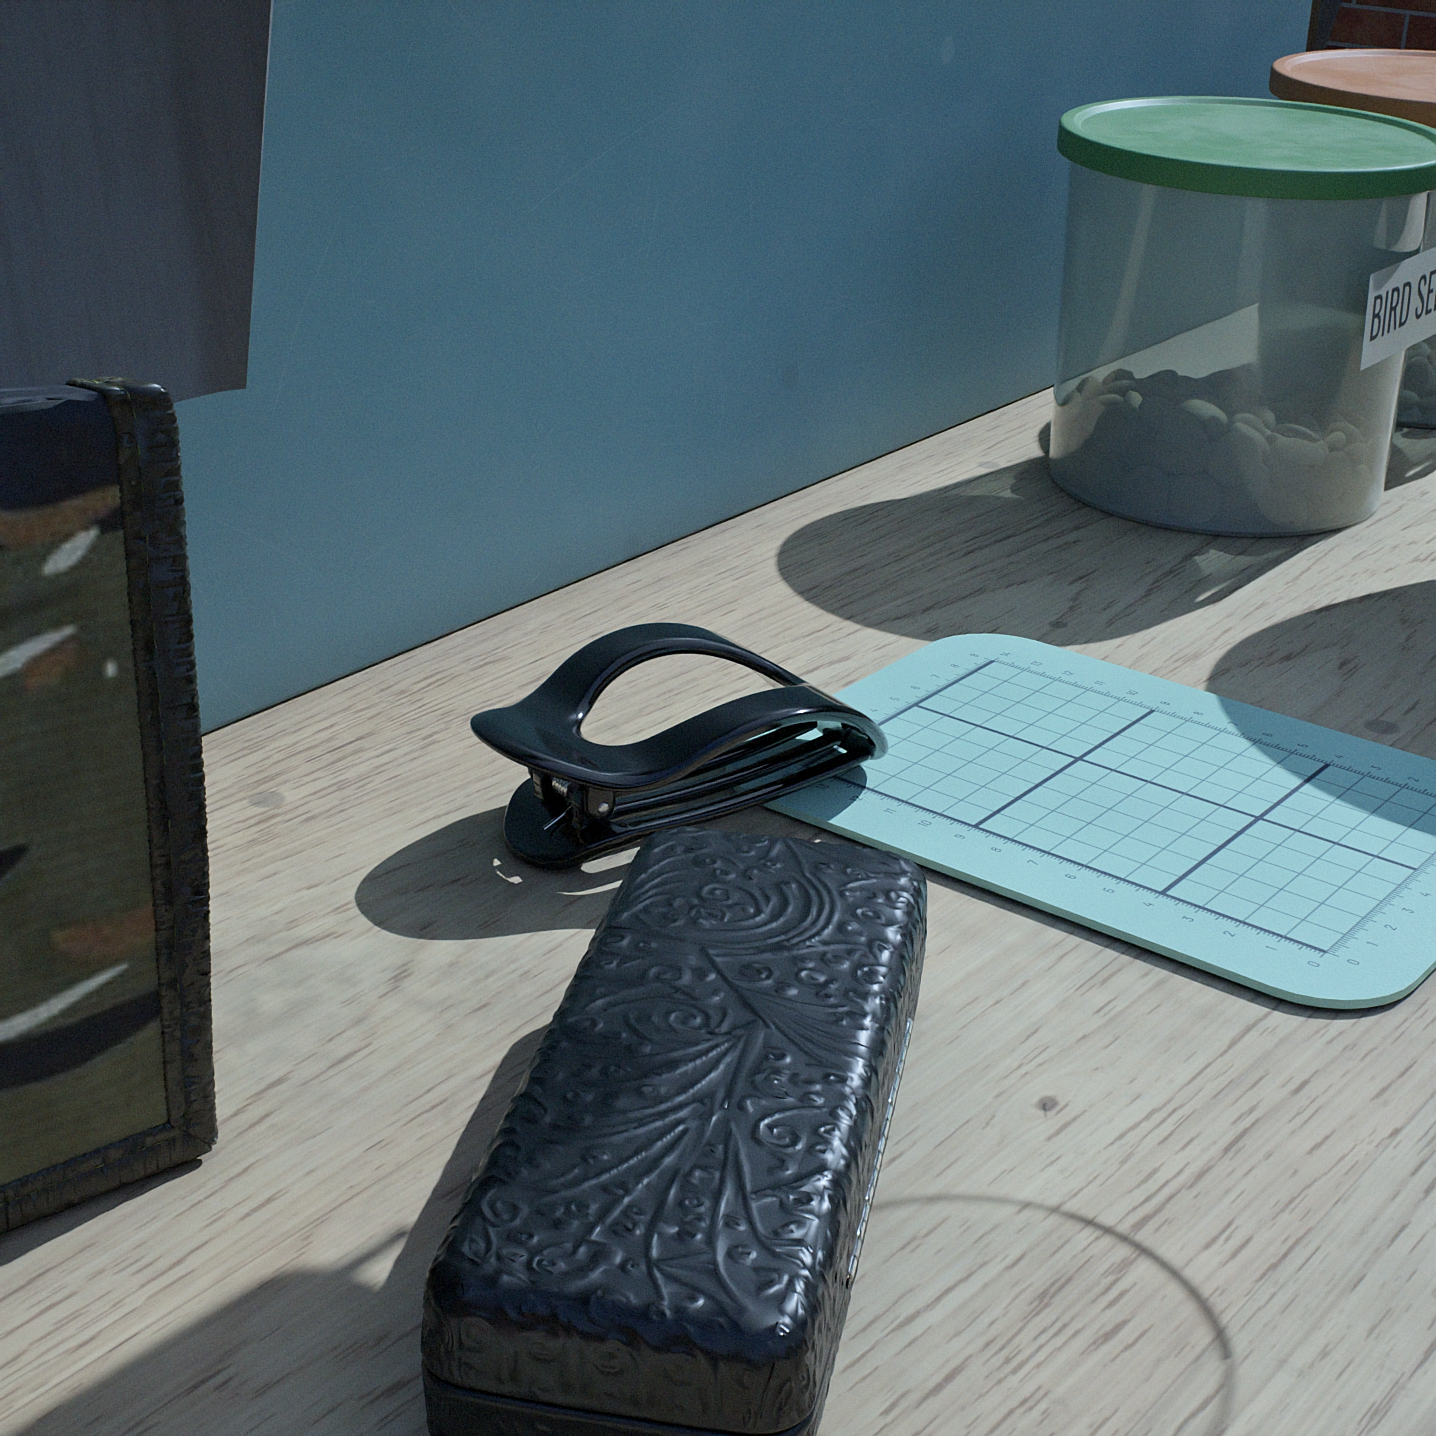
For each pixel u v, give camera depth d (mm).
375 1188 426
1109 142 733
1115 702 627
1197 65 932
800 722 536
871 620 684
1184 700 630
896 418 824
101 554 376
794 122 727
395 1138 440
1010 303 866
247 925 511
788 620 682
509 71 620
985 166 825
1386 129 779
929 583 713
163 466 374
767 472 769
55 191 464
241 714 606
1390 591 719
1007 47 814
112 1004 407
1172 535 759
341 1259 407
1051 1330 395
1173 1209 427
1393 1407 380
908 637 673
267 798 567
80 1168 413
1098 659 654
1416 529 772
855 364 793
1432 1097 464
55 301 468
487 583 671
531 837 542
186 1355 383
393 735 602
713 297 719
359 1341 387
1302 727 616
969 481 803
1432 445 857
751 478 762
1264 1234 421
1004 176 837
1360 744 607
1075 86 859
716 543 739
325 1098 451
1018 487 799
